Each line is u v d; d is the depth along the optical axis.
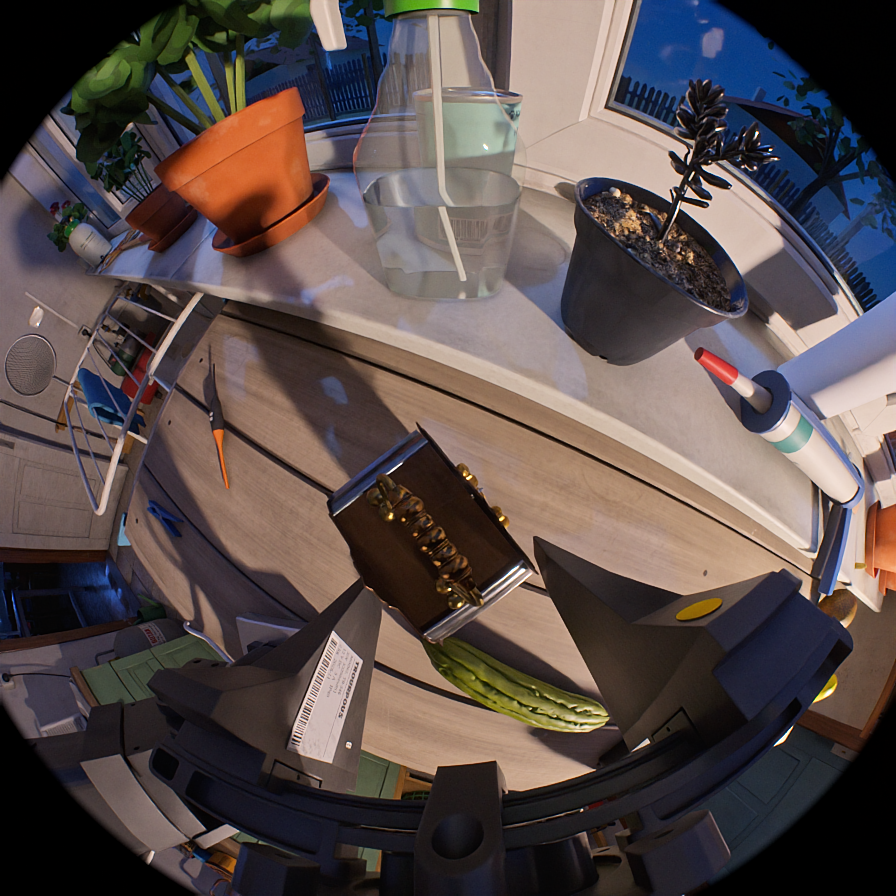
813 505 0.114
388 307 0.163
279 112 0.084
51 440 0.513
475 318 0.159
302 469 0.205
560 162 0.150
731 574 0.165
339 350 0.234
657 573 0.175
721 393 0.144
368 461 0.205
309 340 0.240
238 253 0.182
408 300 0.164
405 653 0.169
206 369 0.236
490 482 0.199
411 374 0.224
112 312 0.745
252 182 0.125
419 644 0.171
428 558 0.091
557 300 0.162
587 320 0.128
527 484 0.198
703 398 0.143
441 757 0.140
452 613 0.086
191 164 0.075
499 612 0.176
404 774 0.647
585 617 0.060
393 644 0.171
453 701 0.157
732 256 0.129
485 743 0.143
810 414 0.085
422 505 0.069
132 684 0.296
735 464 0.131
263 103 0.068
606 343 0.129
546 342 0.154
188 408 0.226
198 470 0.208
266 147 0.104
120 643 0.446
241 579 0.183
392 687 0.161
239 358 0.236
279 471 0.206
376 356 0.227
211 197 0.115
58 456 0.531
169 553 0.186
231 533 0.193
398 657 0.169
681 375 0.148
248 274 0.185
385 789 0.490
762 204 0.070
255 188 0.132
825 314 0.079
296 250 0.187
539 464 0.201
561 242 0.179
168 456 0.213
